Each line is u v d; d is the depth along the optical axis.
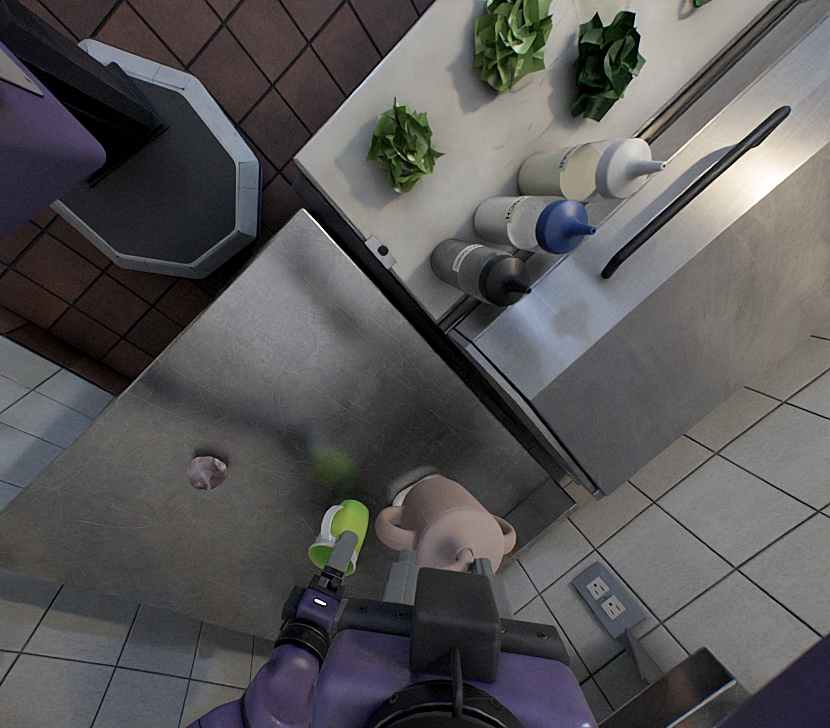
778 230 0.481
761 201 0.453
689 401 0.585
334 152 0.455
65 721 0.650
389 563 0.837
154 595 0.690
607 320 0.475
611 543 0.763
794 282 0.531
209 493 0.628
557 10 0.458
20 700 0.632
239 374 0.554
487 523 0.289
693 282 0.479
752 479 0.684
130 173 0.925
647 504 0.765
